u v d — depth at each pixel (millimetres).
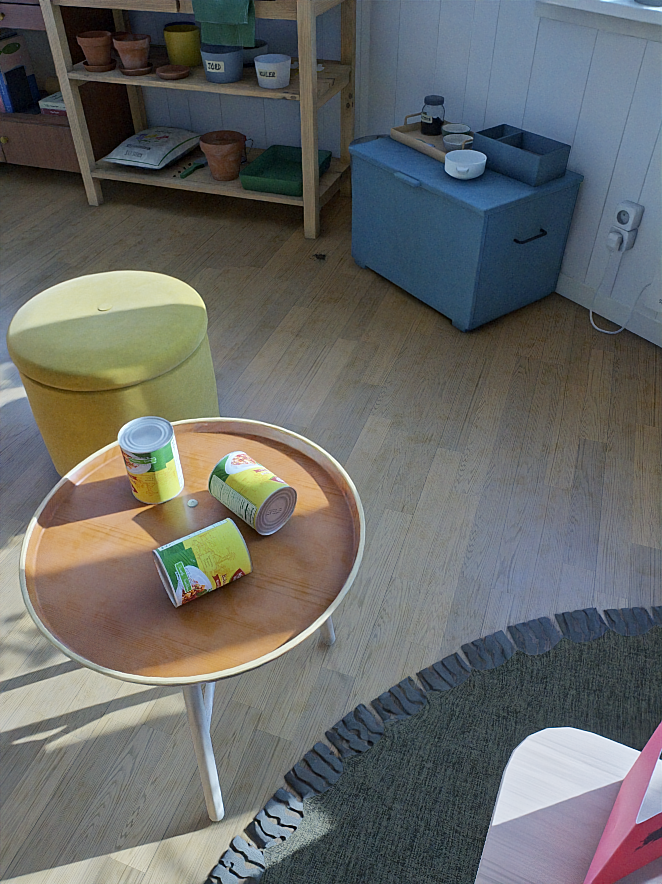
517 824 618
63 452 1505
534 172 1915
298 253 2517
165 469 967
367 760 1150
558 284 2267
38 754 1167
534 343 2067
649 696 1228
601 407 1839
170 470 976
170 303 1487
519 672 1265
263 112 2869
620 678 1254
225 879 1022
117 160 2715
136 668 805
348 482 1001
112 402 1387
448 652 1302
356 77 2656
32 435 1780
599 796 635
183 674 798
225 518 977
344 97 2643
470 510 1569
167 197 2910
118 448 1074
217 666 806
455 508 1574
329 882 1018
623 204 1932
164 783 1129
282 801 1106
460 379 1938
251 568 871
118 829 1078
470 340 2083
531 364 1987
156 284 1549
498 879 586
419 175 2011
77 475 1030
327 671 1275
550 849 602
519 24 2020
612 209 2007
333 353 2040
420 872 1026
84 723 1206
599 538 1504
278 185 2539
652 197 1892
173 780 1133
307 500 1002
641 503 1579
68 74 2520
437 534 1517
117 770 1146
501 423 1794
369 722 1198
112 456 1070
